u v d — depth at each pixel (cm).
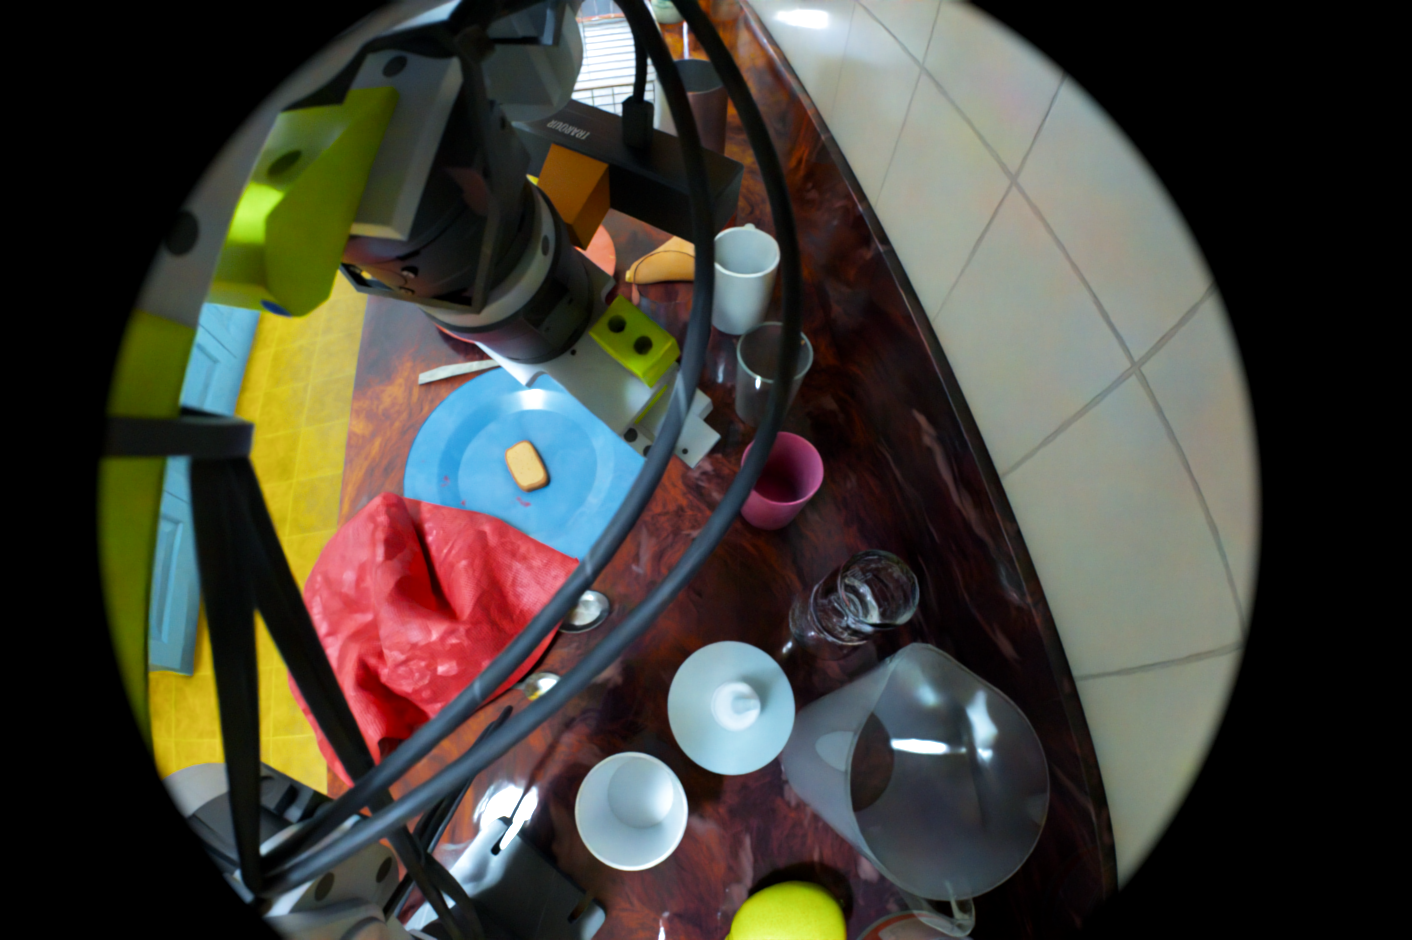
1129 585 25.9
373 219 9.8
